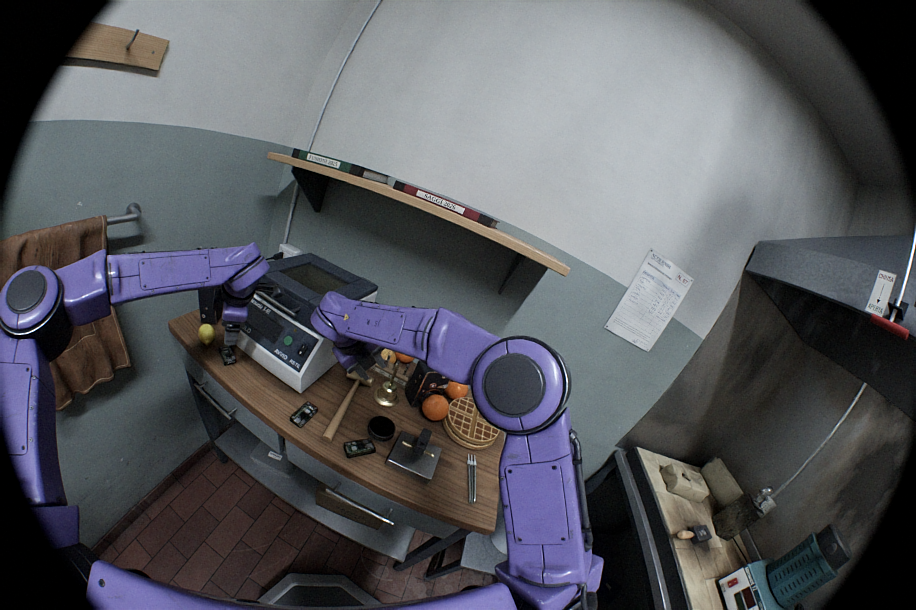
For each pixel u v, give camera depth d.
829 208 0.332
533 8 0.433
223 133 0.456
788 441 0.458
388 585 0.723
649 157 0.548
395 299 0.857
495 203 0.693
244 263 0.320
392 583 0.738
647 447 0.865
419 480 0.511
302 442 0.466
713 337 0.663
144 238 0.366
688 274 0.630
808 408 0.420
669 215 0.590
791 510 0.287
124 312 0.357
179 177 0.398
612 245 0.663
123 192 0.254
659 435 0.835
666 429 0.819
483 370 0.232
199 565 0.390
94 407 0.257
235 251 0.311
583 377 0.820
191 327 0.528
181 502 0.547
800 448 0.386
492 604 0.124
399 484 0.484
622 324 0.730
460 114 0.617
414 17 0.500
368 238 0.801
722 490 0.603
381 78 0.604
